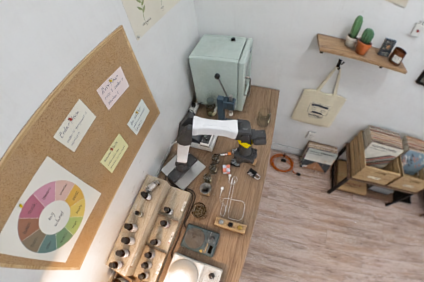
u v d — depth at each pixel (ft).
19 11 0.956
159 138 3.580
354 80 3.557
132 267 2.572
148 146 3.264
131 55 2.265
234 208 3.214
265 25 3.438
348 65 3.358
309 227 5.281
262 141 2.606
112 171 2.423
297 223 5.419
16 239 1.210
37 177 1.400
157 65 2.945
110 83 2.056
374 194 5.046
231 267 2.690
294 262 4.806
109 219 2.578
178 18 3.143
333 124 4.873
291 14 3.051
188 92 4.394
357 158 4.391
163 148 3.828
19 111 1.186
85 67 1.674
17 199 1.226
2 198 1.095
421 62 2.458
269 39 3.662
